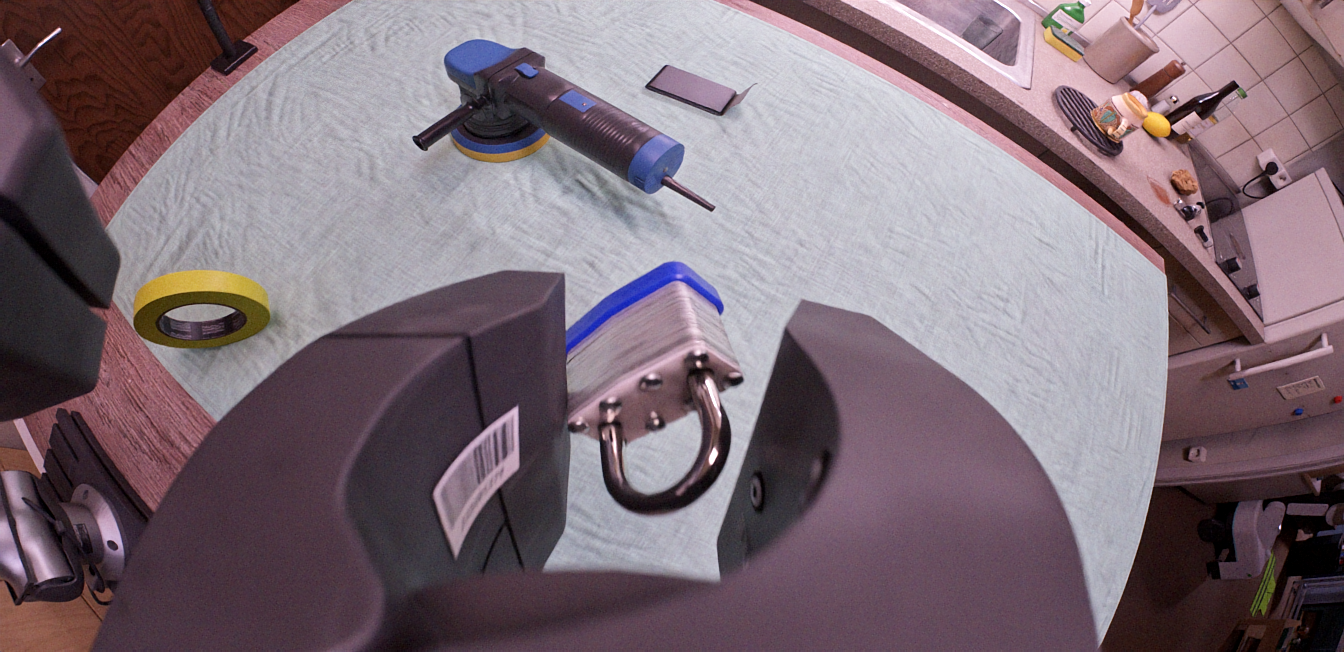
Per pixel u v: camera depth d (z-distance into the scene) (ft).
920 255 1.679
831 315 0.279
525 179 1.384
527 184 1.379
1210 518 5.454
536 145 1.399
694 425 1.252
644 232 1.423
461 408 0.173
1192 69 2.529
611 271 1.350
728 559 0.296
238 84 1.192
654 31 1.781
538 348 0.229
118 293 0.814
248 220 1.076
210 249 1.003
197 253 0.982
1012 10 2.743
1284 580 5.909
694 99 1.642
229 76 1.192
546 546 0.297
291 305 1.050
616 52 1.680
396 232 1.214
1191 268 2.314
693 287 0.384
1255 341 2.375
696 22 1.870
